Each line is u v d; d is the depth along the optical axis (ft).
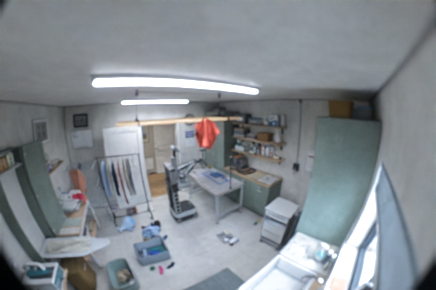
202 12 0.938
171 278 4.062
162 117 11.675
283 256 3.317
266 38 1.386
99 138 8.434
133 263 4.357
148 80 2.797
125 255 4.701
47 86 1.648
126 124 3.958
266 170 10.908
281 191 9.789
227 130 12.233
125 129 9.365
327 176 3.717
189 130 13.342
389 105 1.622
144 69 2.411
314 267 2.432
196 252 6.119
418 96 0.529
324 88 3.943
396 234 0.473
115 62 1.743
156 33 1.198
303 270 2.528
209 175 11.346
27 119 2.269
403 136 0.924
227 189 9.137
